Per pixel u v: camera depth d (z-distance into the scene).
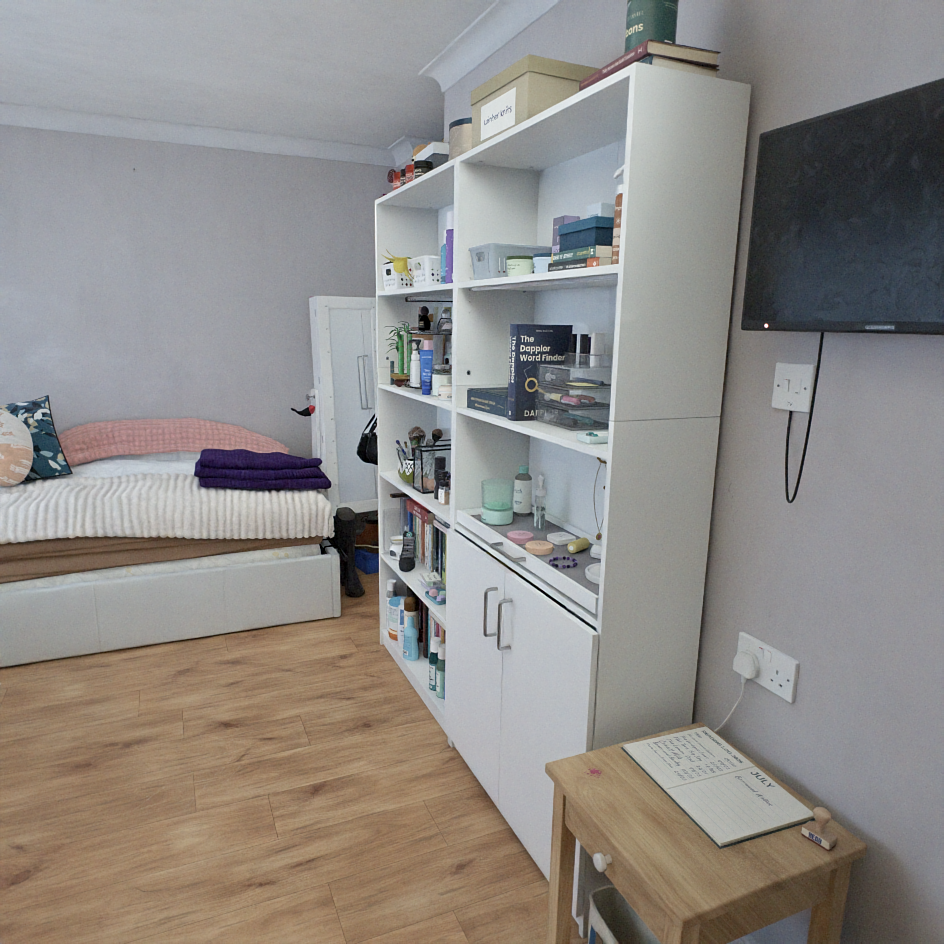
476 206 1.950
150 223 3.539
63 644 2.808
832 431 1.220
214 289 3.719
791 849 1.151
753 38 1.317
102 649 2.873
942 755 1.082
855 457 1.183
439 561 2.598
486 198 1.957
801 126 1.134
